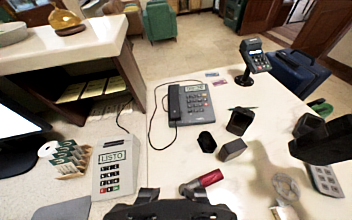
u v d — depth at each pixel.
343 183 0.332
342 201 0.308
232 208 0.317
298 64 0.764
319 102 0.729
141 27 3.027
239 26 2.846
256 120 0.481
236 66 0.733
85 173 0.402
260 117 0.488
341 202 0.307
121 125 0.520
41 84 0.392
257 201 0.322
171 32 2.685
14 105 0.321
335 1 1.373
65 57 0.295
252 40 0.519
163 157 0.417
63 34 0.334
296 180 0.345
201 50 2.542
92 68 0.513
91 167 0.415
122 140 0.388
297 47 1.750
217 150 0.418
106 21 0.408
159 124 0.507
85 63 0.492
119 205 0.140
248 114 0.348
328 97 1.475
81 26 0.350
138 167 0.403
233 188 0.345
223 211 0.134
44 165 0.434
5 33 0.308
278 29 2.916
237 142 0.342
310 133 0.217
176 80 0.693
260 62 0.500
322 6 1.382
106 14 2.802
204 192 0.174
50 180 0.399
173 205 0.131
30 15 1.309
